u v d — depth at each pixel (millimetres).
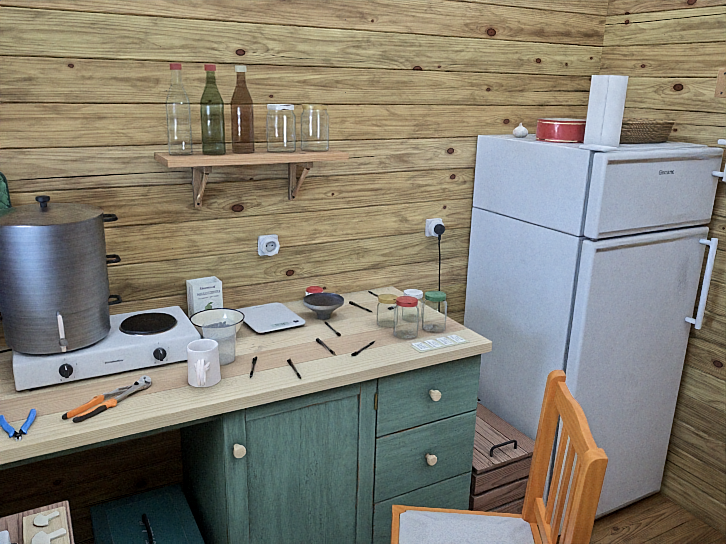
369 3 2116
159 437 2167
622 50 2593
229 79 1959
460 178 2498
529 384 2371
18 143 1730
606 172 1960
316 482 1825
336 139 2192
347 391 1783
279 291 2241
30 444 1361
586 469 1340
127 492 2164
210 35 1897
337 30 2087
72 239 1547
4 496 1966
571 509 1512
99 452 2077
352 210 2298
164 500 2053
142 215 1941
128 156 1876
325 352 1856
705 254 2381
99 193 1864
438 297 1986
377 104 2236
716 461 2442
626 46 2578
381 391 1844
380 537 2003
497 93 2475
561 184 2112
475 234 2549
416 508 1889
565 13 2533
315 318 2118
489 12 2357
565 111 2673
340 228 2294
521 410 2429
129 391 1569
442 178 2455
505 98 2500
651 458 2532
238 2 1911
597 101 2068
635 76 2557
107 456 2094
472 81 2402
